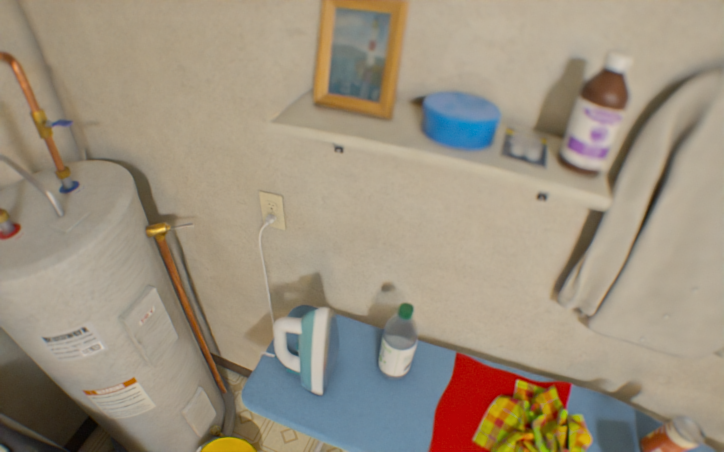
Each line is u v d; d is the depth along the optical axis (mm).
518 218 784
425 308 1071
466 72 643
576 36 529
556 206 730
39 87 1048
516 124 665
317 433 865
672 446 713
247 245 1203
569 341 936
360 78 648
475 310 1001
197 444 1500
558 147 607
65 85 1066
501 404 896
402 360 903
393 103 642
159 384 1163
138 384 1091
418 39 639
